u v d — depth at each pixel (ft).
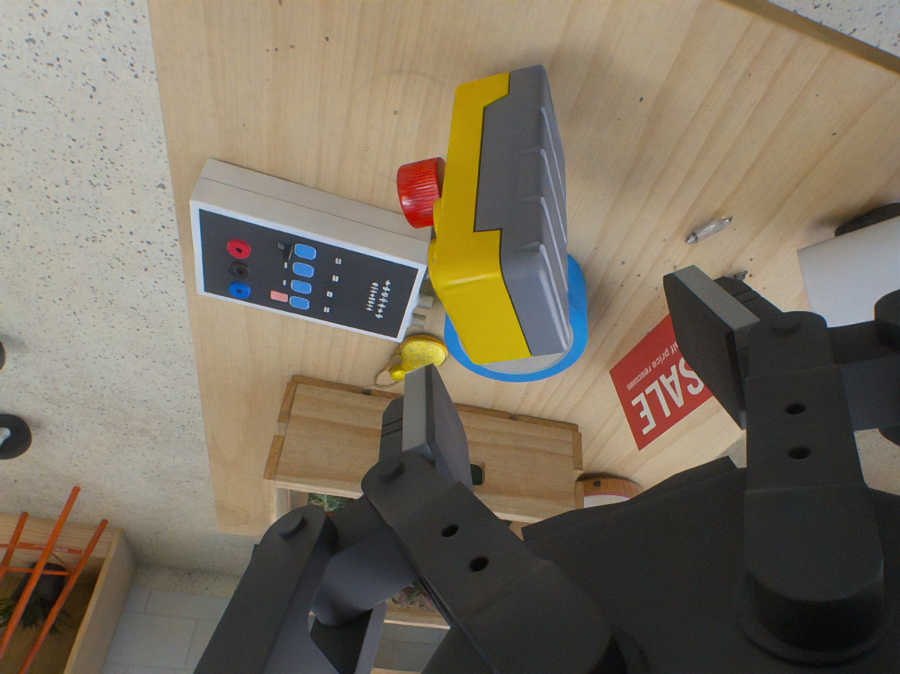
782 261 1.517
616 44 1.115
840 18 2.860
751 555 0.212
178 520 7.685
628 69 1.151
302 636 0.316
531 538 0.302
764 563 0.208
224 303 1.689
